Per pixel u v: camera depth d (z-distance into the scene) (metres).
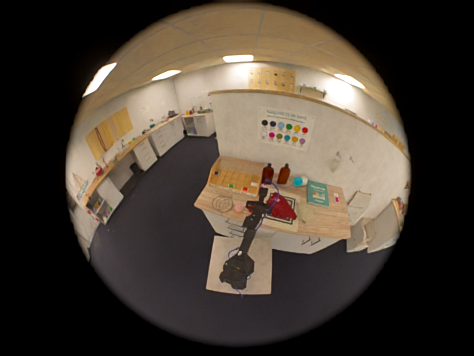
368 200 0.778
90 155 1.027
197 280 1.000
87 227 0.953
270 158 1.021
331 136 0.667
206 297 0.828
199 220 1.652
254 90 0.661
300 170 0.986
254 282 0.593
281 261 1.158
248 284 0.585
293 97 0.604
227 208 0.860
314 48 0.553
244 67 2.152
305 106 0.619
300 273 0.981
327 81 1.617
